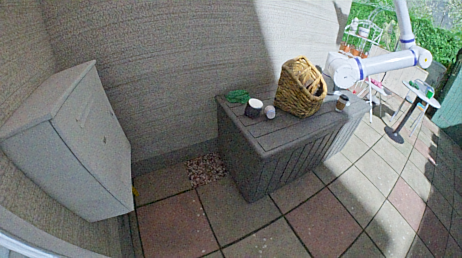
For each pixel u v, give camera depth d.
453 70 1.904
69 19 0.373
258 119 0.803
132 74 0.686
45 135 0.221
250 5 0.726
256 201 1.036
